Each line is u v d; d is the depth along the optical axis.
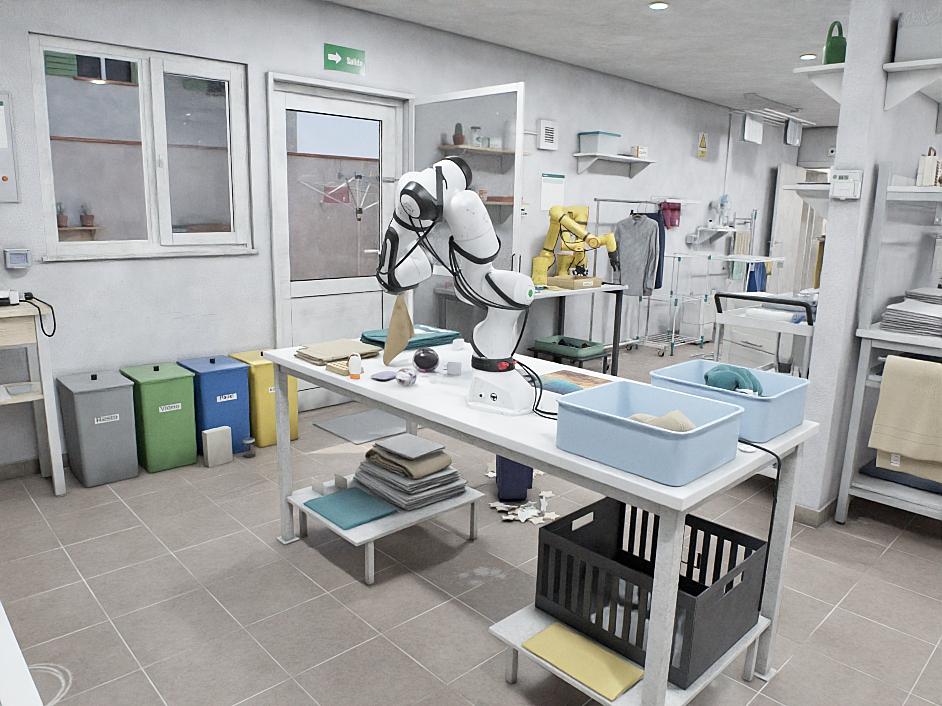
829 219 2.759
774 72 5.637
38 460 3.341
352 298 4.642
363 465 2.854
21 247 3.146
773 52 4.951
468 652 2.084
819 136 8.867
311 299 4.422
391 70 4.412
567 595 2.040
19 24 2.979
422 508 2.639
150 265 3.577
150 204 3.556
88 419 3.149
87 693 1.841
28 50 3.023
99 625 2.152
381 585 2.450
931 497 2.814
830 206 2.749
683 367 1.993
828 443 2.884
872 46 2.551
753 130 6.991
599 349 5.580
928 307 2.847
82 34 3.163
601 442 1.500
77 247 3.346
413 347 2.698
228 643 2.091
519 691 1.914
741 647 1.810
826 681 1.962
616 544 2.247
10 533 2.733
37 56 3.080
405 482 2.629
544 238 5.748
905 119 2.921
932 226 3.555
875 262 2.758
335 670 1.984
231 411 3.653
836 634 2.191
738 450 1.611
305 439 3.980
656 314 7.211
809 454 2.945
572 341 5.872
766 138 8.356
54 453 3.066
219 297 3.873
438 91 4.708
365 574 2.459
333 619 2.236
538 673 1.993
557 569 2.030
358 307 4.689
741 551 2.748
